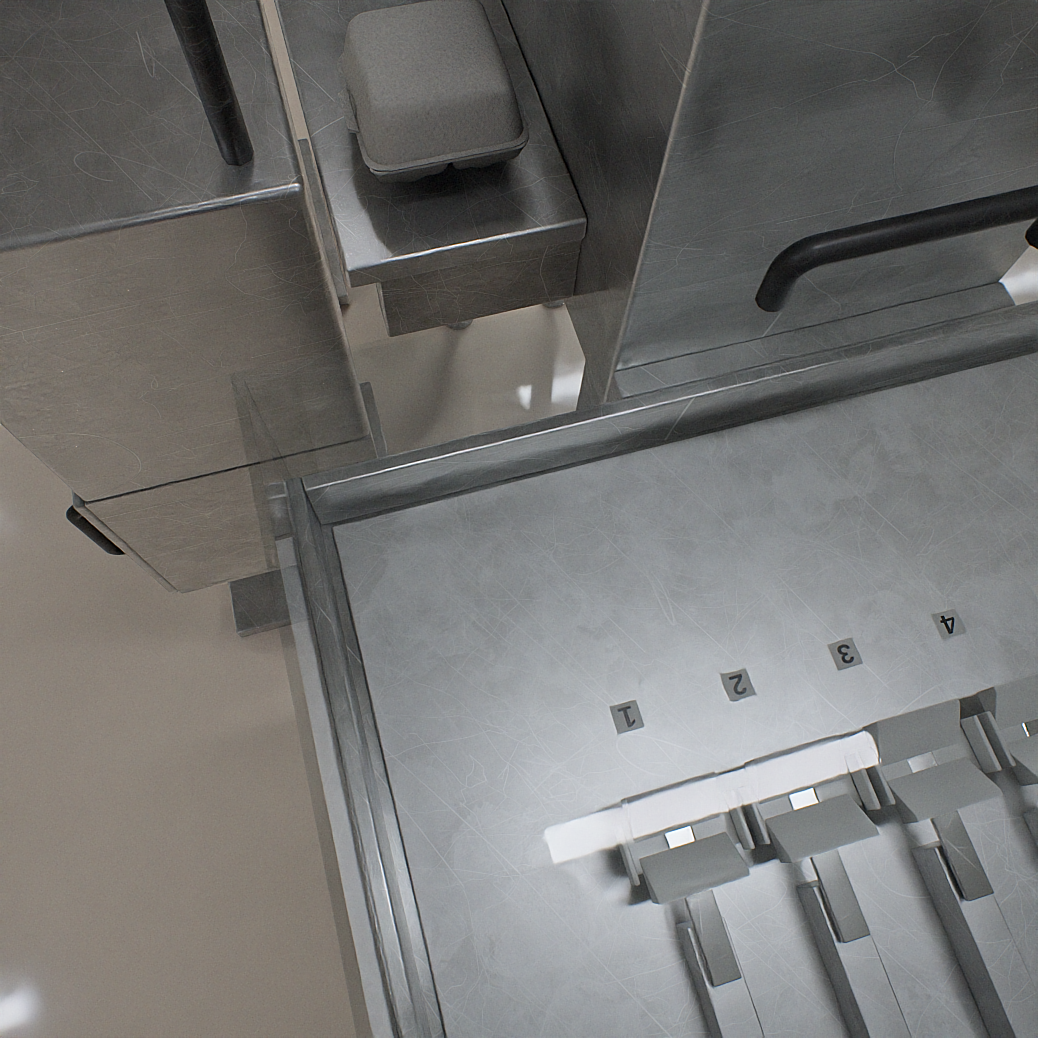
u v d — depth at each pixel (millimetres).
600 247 554
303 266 661
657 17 389
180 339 698
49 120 606
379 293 595
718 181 444
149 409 773
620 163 481
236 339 718
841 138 440
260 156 600
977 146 478
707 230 479
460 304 616
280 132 608
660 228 466
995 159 494
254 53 636
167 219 584
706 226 476
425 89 507
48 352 669
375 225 556
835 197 484
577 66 511
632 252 498
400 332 626
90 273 607
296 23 620
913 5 373
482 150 536
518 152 552
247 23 647
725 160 431
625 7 421
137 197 583
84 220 575
